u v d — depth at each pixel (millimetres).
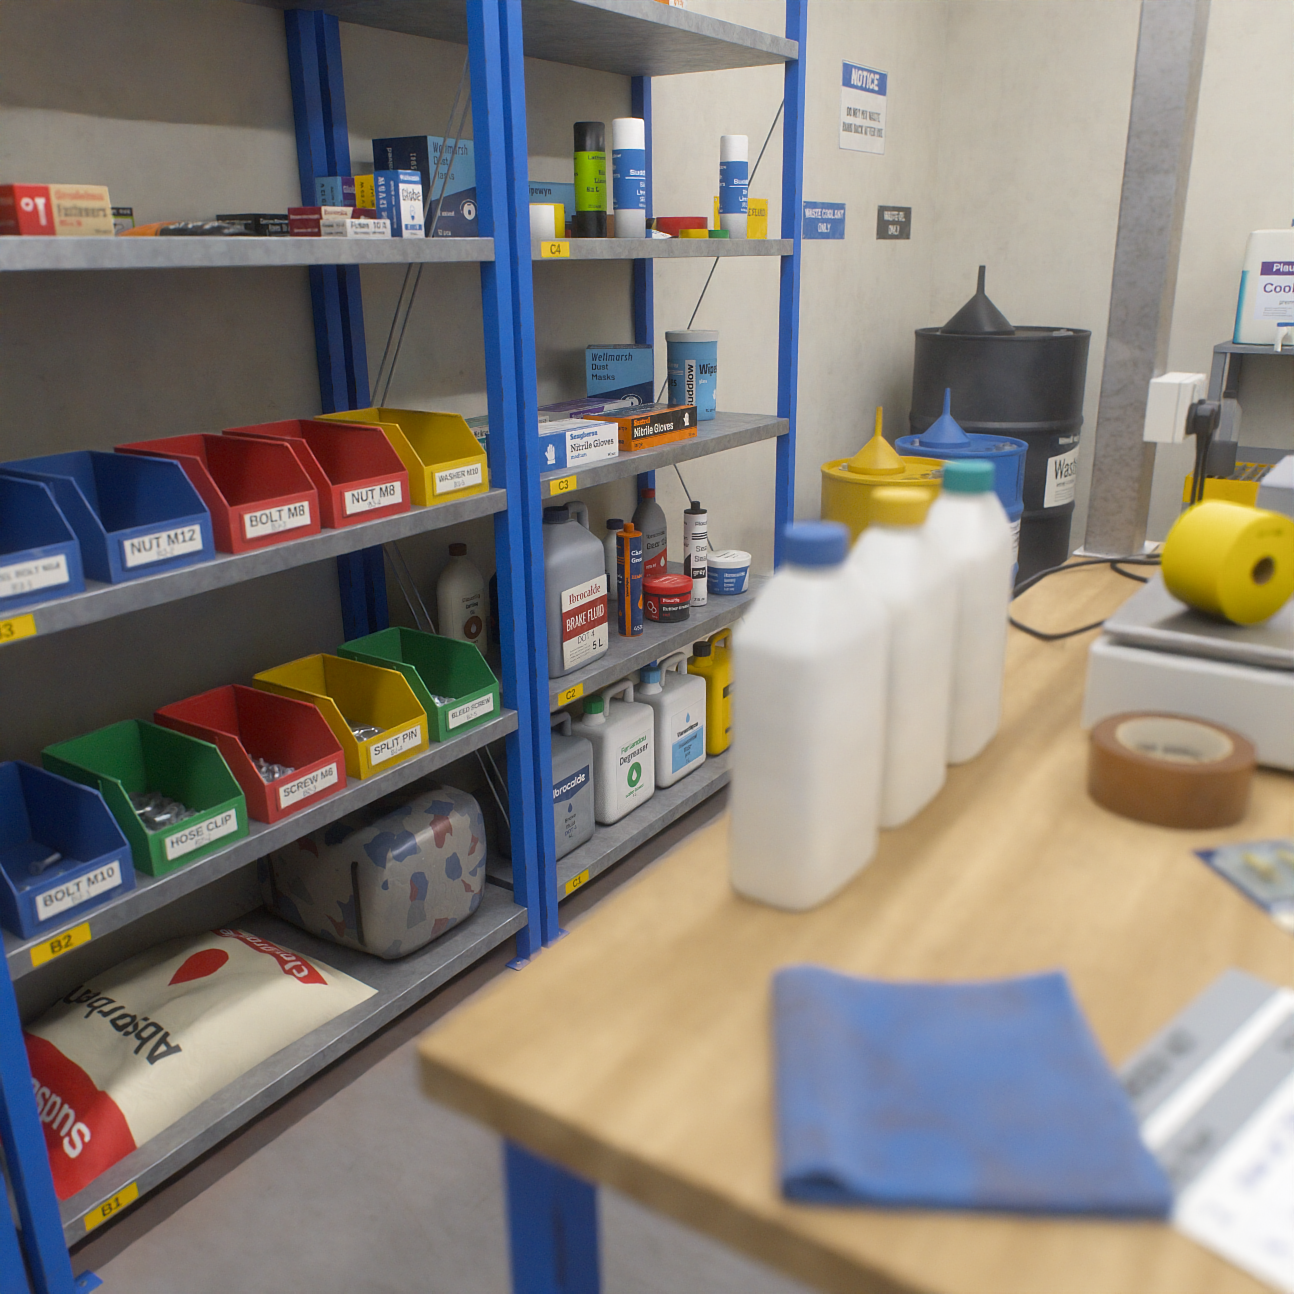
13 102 1673
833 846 762
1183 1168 544
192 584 1532
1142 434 1549
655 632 2569
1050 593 1451
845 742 748
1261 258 3642
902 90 4050
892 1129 561
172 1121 1712
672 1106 589
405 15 2052
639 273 2937
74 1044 1734
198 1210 1714
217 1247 1650
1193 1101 586
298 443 1731
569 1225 668
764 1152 558
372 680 2010
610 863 2487
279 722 1884
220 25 1916
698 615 2685
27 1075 1452
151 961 1936
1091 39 4018
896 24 3929
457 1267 1614
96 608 1427
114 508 1659
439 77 2319
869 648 751
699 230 2471
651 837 2789
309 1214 1705
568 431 2195
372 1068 2009
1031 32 4114
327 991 1946
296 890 2119
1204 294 4036
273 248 1549
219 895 2206
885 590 812
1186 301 4072
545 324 2705
